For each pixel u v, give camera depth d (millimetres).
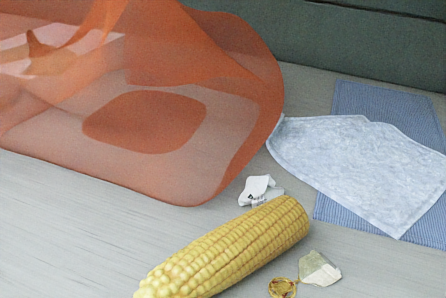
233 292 308
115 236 351
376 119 582
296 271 330
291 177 447
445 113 627
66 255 327
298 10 740
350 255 349
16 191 392
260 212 324
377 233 373
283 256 344
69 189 402
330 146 484
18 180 408
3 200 379
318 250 352
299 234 331
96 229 356
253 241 303
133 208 385
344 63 758
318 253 344
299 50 778
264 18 772
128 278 312
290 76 715
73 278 307
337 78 725
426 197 418
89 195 396
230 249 291
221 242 294
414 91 699
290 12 747
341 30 729
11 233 343
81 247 336
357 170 455
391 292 315
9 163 432
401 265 341
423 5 655
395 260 346
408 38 692
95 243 341
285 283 315
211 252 286
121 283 307
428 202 410
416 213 393
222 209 393
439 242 364
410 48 699
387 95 665
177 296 268
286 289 310
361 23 710
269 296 306
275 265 334
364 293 313
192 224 371
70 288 299
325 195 417
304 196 419
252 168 457
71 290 297
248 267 297
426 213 400
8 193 389
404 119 589
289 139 510
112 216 373
